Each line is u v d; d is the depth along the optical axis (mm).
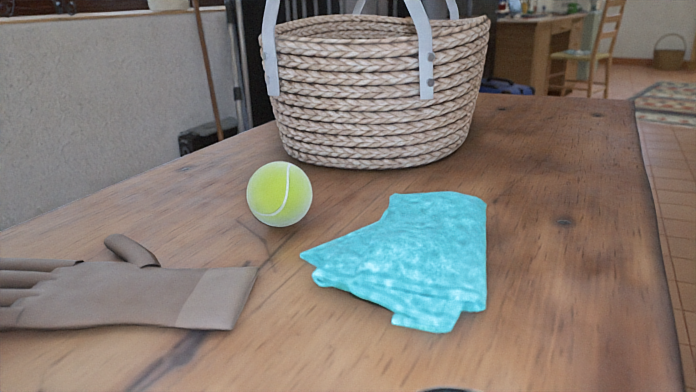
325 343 356
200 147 2379
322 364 336
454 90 666
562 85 4741
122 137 2196
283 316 387
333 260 425
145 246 501
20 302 389
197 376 327
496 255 464
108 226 547
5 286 420
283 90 675
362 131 652
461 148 778
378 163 674
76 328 369
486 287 415
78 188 2089
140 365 339
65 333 374
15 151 1878
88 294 395
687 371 1443
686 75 5974
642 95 4966
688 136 3626
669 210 2461
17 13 2112
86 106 2050
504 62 4160
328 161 691
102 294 395
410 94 629
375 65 610
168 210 583
